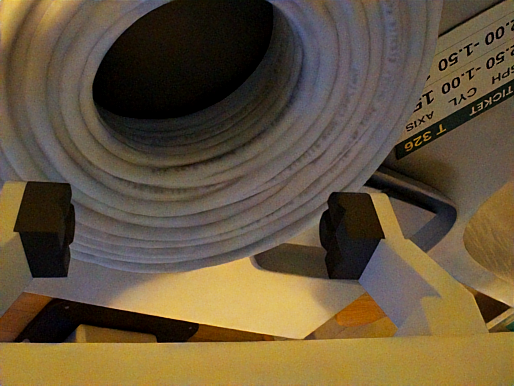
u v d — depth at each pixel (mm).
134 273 294
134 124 188
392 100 176
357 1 139
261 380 81
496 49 253
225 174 181
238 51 206
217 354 84
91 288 291
